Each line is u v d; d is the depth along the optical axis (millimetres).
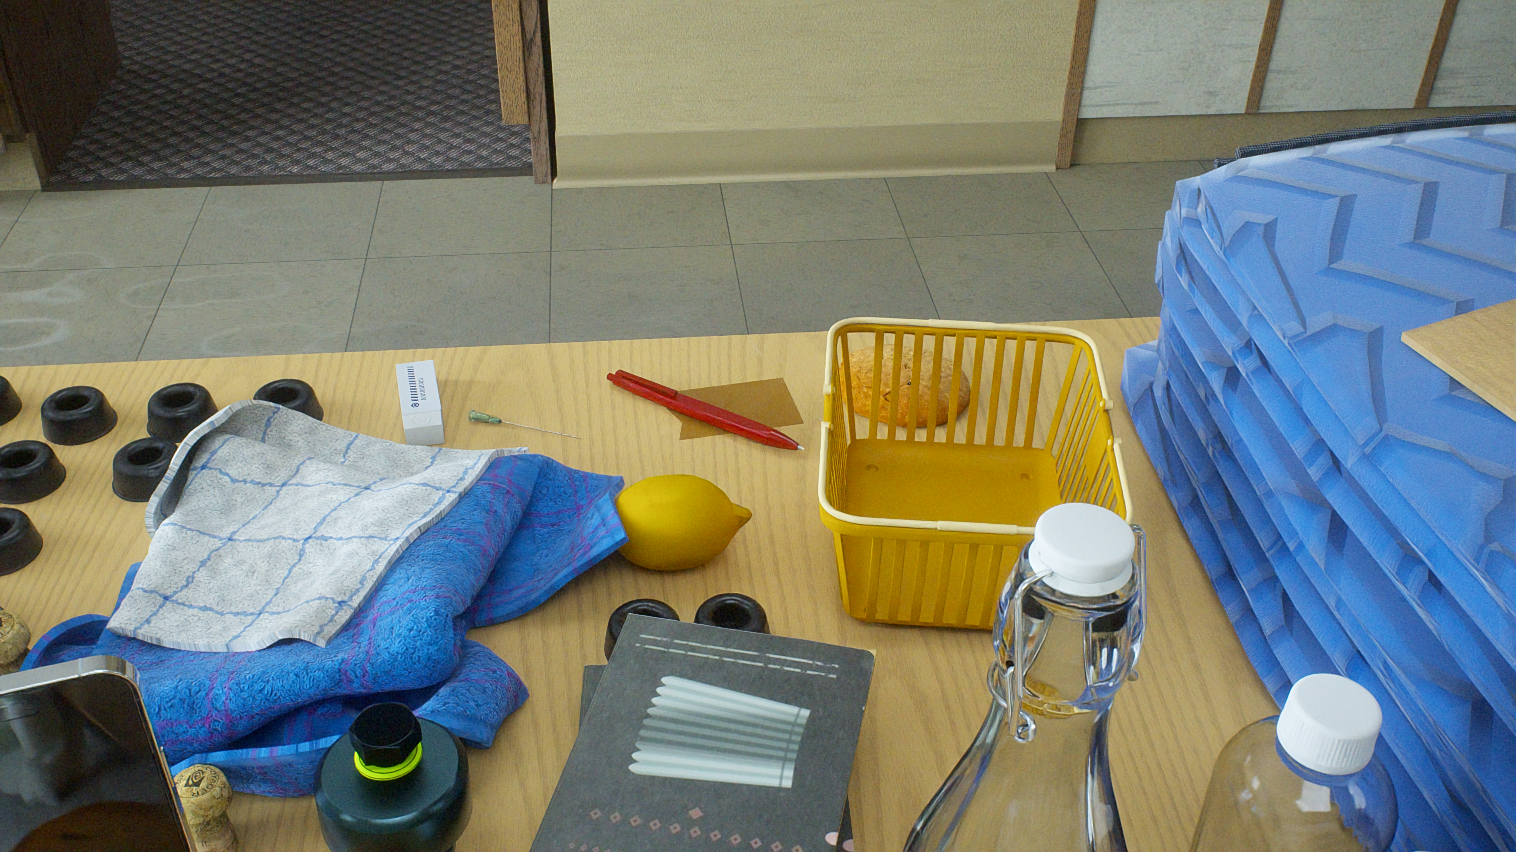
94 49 2904
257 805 606
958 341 769
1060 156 2712
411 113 2888
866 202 2607
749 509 768
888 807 610
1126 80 2640
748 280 2377
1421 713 556
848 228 2527
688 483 709
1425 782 556
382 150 2750
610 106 2566
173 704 586
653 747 581
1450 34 2653
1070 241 2500
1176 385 779
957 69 2593
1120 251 2474
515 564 723
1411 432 577
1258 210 729
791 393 856
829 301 2327
